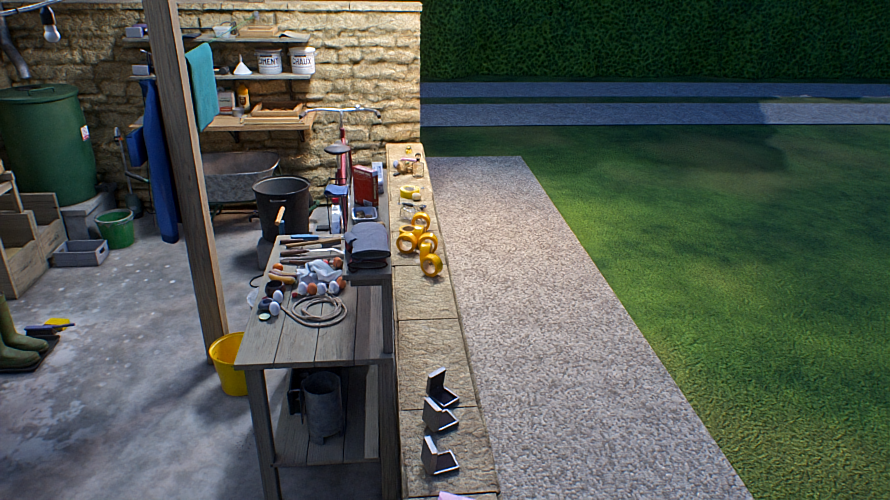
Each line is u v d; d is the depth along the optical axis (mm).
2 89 4612
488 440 2175
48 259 4467
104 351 3581
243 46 4933
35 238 4306
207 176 4695
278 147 5351
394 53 5074
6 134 4461
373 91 5201
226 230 5123
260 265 4497
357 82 5150
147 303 4067
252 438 2975
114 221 4644
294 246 3094
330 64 5072
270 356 2286
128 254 4695
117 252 4722
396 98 5245
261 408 2361
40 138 4468
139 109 5070
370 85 5173
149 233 5040
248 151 5235
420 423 2239
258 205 4383
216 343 3276
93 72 4919
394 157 5053
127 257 4650
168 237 3019
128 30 4529
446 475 2022
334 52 5036
